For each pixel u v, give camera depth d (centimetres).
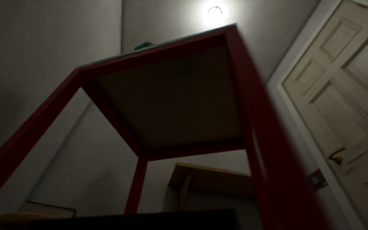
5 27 63.9
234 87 53.5
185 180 107.2
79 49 117.8
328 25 155.2
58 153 118.7
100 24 141.1
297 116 165.1
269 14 179.4
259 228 110.6
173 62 49.3
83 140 128.8
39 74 86.1
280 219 13.7
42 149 101.5
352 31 134.2
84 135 131.8
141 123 65.4
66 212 68.8
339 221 113.8
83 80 50.5
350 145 117.7
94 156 122.1
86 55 129.3
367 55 119.4
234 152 148.1
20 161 32.4
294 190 14.8
